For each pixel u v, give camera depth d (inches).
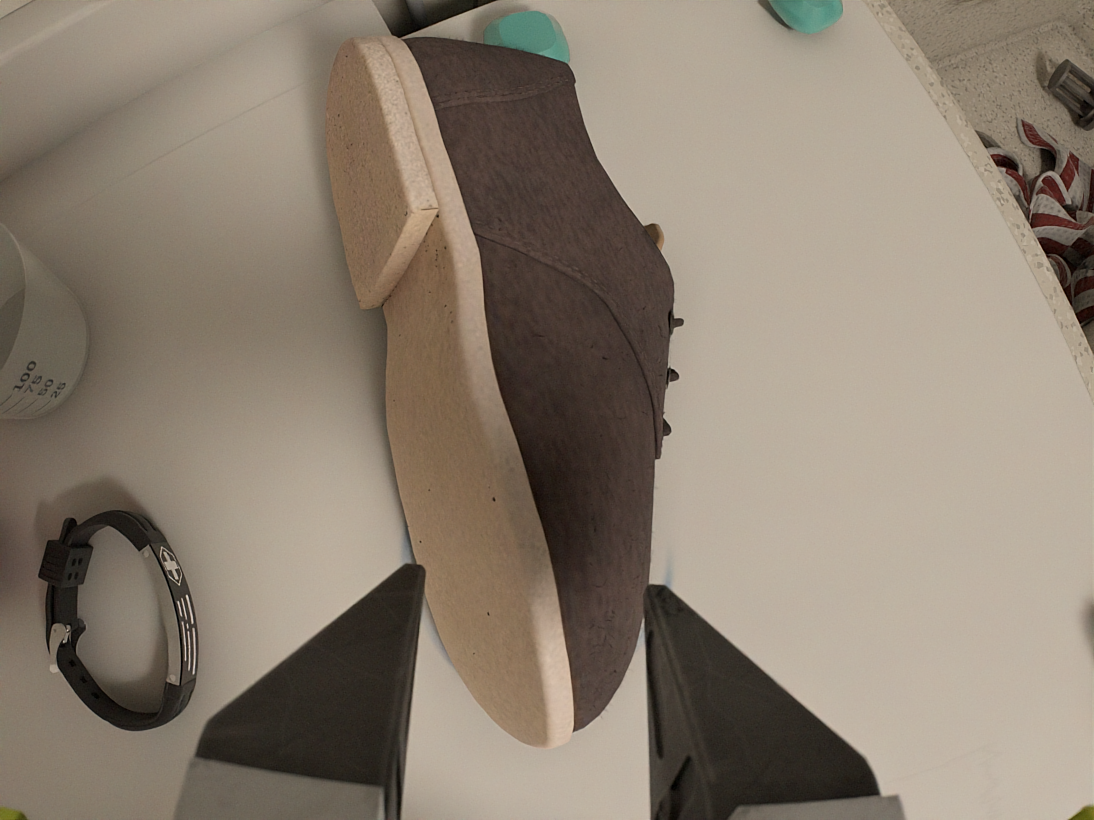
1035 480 10.84
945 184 11.44
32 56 8.34
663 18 11.41
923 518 10.59
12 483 9.57
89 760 9.10
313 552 9.85
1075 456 10.98
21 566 9.42
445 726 9.67
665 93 11.20
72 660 9.06
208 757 3.45
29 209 10.17
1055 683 10.41
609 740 9.81
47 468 9.66
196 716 9.38
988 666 10.36
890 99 11.58
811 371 10.75
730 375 10.64
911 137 11.51
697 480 10.40
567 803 9.63
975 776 10.09
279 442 10.02
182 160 10.46
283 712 3.87
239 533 9.80
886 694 10.18
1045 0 24.48
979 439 10.85
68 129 10.19
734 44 11.45
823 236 11.08
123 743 9.20
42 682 9.20
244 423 10.01
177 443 9.89
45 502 9.59
